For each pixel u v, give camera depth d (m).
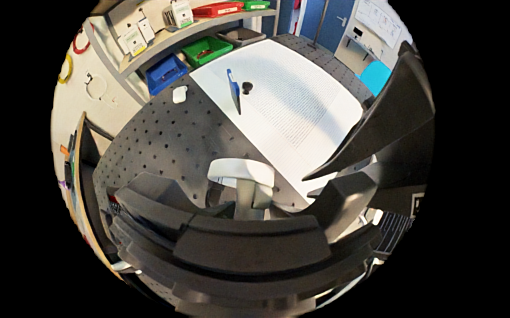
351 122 0.291
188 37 0.791
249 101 0.326
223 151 0.270
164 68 0.812
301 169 0.245
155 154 0.268
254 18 1.003
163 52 0.738
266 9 0.583
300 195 0.221
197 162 0.260
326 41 1.369
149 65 0.724
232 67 0.395
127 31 0.205
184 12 0.338
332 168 0.060
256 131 0.288
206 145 0.277
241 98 0.331
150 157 0.264
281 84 0.353
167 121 0.310
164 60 0.758
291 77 0.369
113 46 0.324
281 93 0.337
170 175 0.246
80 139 0.251
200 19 0.478
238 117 0.306
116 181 0.222
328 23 1.062
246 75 0.373
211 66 0.405
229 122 0.301
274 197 0.224
